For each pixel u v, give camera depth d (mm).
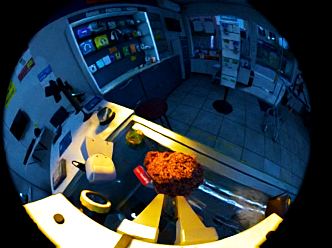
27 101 299
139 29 1033
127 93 1200
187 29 1867
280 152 576
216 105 1552
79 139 340
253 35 681
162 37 1536
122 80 1059
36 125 496
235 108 1426
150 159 184
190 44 2296
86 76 860
